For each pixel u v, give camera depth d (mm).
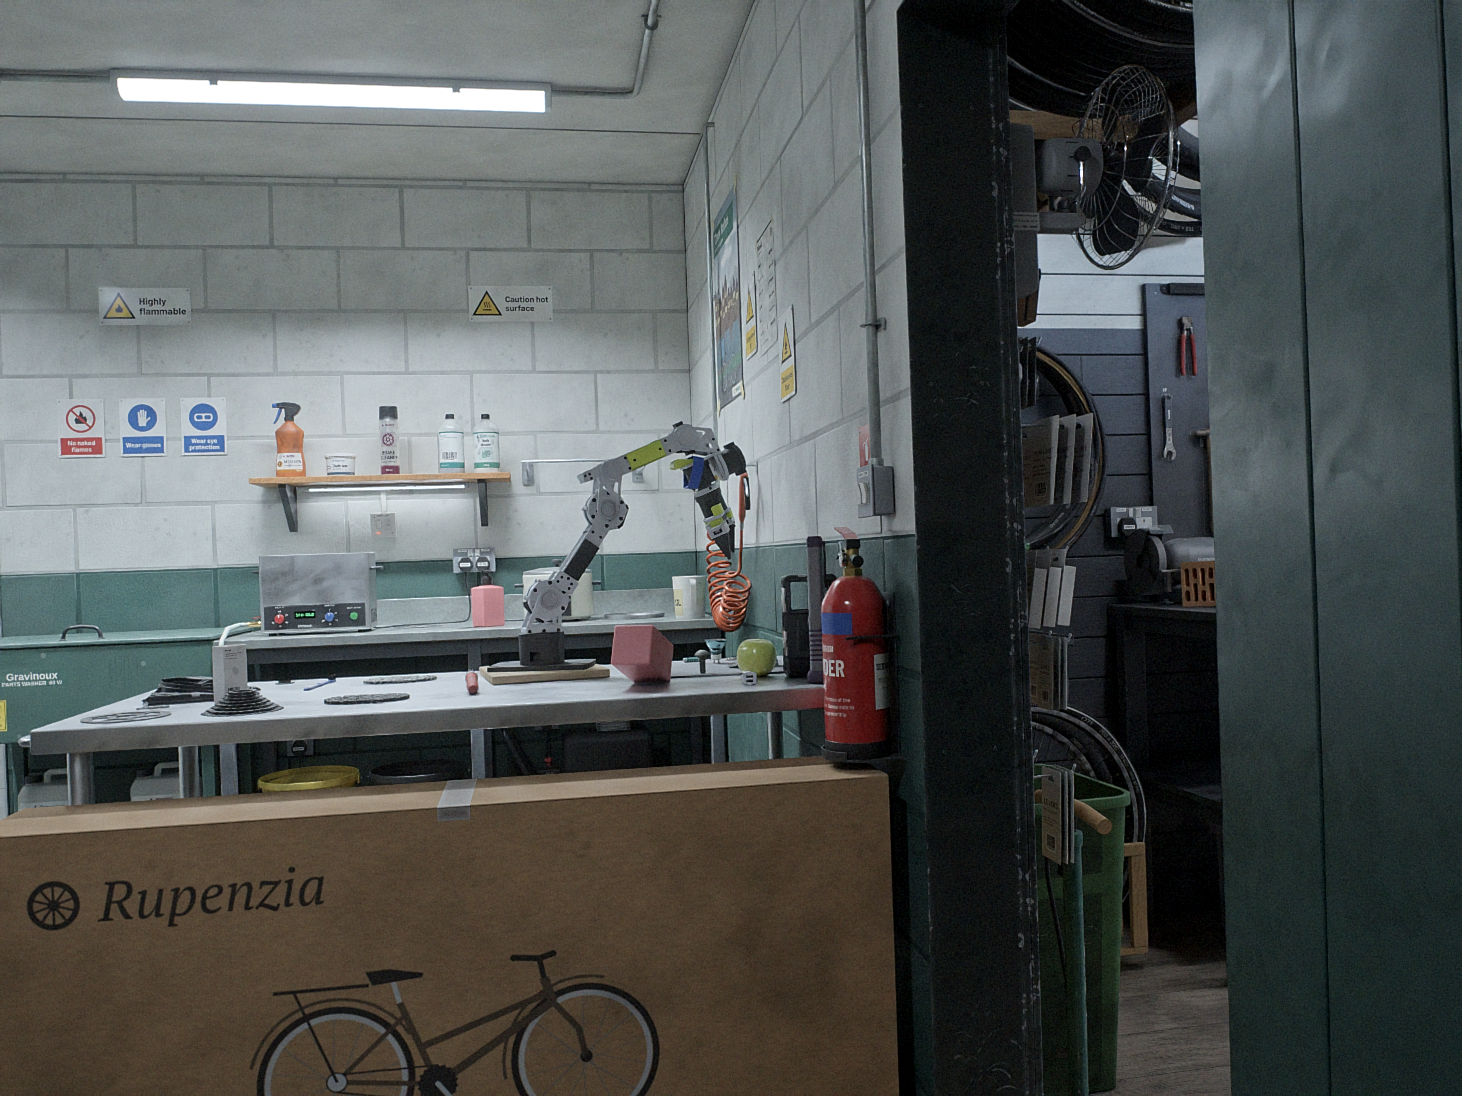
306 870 1637
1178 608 2951
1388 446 609
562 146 3752
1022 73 2090
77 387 3819
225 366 3902
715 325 3576
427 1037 1665
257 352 3921
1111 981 2215
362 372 3984
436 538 4025
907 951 1864
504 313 4067
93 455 3823
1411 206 582
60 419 3805
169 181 3875
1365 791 642
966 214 1768
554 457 4098
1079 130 2055
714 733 3606
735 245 3161
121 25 2803
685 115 3526
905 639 1819
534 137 3663
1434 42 558
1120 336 3278
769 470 2829
